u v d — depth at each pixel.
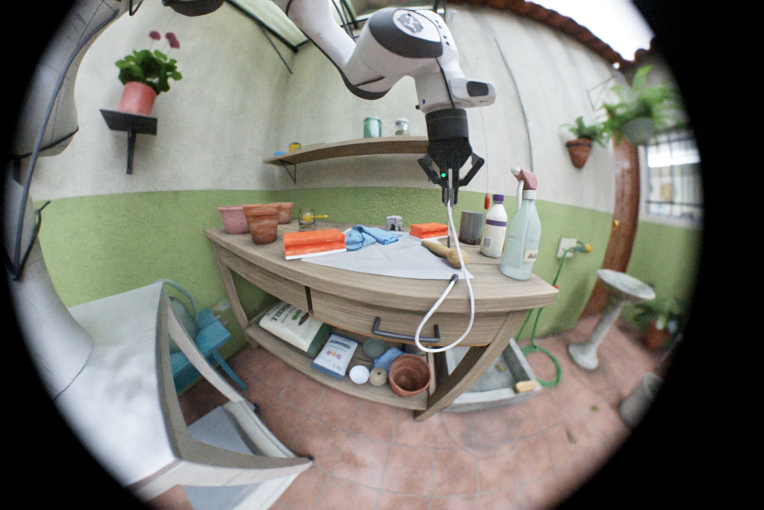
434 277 0.216
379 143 0.531
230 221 0.431
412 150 0.575
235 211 0.427
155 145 0.213
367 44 0.102
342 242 0.355
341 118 0.730
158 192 0.265
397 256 0.319
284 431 0.186
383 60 0.115
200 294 0.430
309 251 0.306
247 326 0.595
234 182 0.640
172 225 0.334
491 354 0.151
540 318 0.371
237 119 0.565
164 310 0.110
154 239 0.253
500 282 0.161
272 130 0.833
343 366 0.444
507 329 0.140
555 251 0.348
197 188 0.441
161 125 0.211
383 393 0.327
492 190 0.507
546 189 0.360
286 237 0.299
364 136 0.584
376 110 0.656
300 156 0.702
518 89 0.304
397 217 0.582
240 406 0.177
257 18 0.309
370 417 0.296
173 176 0.320
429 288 0.189
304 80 0.780
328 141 0.777
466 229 0.384
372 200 0.735
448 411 0.235
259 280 0.366
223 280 0.518
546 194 0.363
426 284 0.201
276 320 0.621
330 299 0.263
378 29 0.079
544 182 0.361
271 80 0.683
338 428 0.241
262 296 0.835
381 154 0.686
